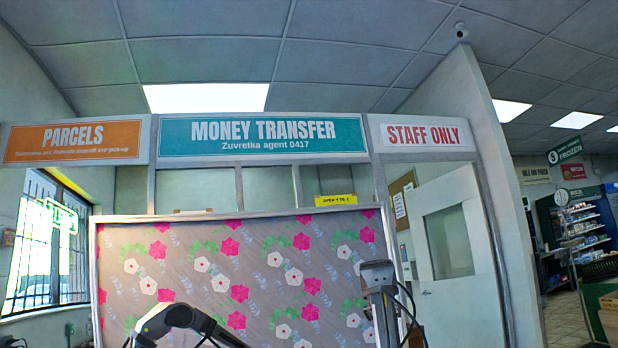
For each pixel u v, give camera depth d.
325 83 3.092
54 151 1.677
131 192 4.203
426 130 2.444
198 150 1.944
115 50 2.151
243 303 1.393
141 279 1.312
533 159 6.496
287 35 2.386
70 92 2.481
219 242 1.463
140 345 0.528
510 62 2.967
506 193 2.222
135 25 1.972
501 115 4.233
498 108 4.001
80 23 1.789
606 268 2.580
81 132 1.770
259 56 2.580
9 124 1.637
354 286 1.538
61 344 2.101
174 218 1.420
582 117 4.608
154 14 1.925
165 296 1.316
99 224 1.340
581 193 5.582
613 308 2.189
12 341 1.553
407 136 2.375
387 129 2.349
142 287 1.301
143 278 1.317
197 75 2.683
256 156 2.028
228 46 2.400
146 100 2.881
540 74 3.211
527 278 1.972
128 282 1.291
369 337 1.464
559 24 2.357
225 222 1.502
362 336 1.459
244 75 2.800
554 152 4.759
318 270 1.527
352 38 2.505
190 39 2.245
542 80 3.343
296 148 2.114
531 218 4.868
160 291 1.318
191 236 1.440
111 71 2.370
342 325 1.458
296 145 2.122
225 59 2.543
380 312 0.660
